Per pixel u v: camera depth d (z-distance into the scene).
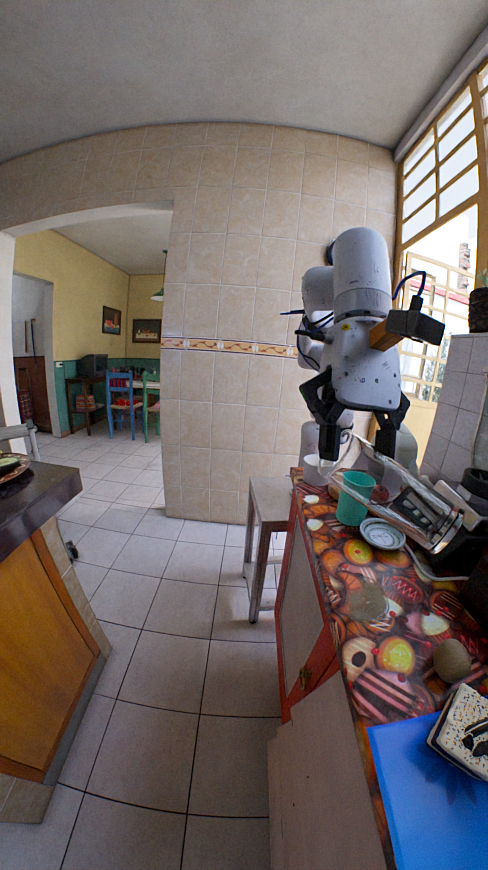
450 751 0.096
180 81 0.597
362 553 0.409
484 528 0.320
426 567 0.369
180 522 1.648
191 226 1.116
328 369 0.266
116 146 0.897
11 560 0.375
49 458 2.231
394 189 1.038
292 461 1.564
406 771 0.103
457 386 0.639
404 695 0.175
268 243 1.163
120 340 4.065
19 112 0.510
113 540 1.360
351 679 0.201
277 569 1.332
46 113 0.586
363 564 0.382
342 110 0.743
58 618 0.492
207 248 1.162
